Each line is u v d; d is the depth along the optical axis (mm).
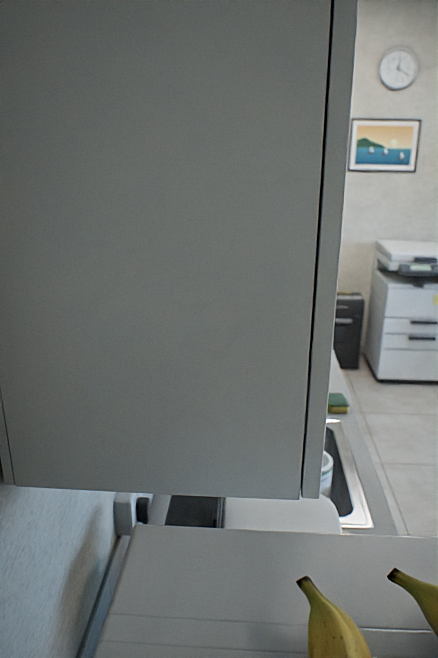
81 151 427
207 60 399
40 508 653
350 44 390
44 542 667
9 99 417
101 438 516
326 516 852
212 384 489
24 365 495
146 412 503
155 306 467
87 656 832
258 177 425
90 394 501
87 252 455
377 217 4303
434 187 4196
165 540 444
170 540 444
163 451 516
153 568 414
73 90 412
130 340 480
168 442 513
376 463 3133
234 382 487
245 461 514
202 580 403
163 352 482
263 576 407
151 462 522
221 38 393
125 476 529
